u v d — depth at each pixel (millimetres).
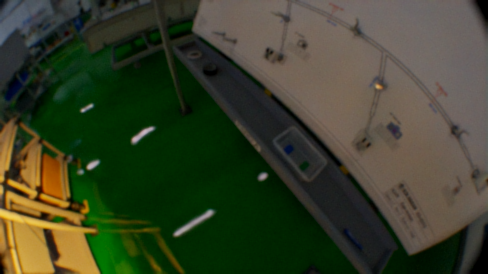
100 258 683
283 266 841
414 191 186
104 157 1169
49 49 2643
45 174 605
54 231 555
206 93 1663
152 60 2006
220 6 466
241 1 397
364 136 228
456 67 78
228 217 1034
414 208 182
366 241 260
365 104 255
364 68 236
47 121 1293
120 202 985
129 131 1345
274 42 371
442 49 93
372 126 252
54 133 1212
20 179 389
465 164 82
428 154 160
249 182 1188
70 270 429
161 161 1221
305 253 891
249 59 449
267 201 1114
